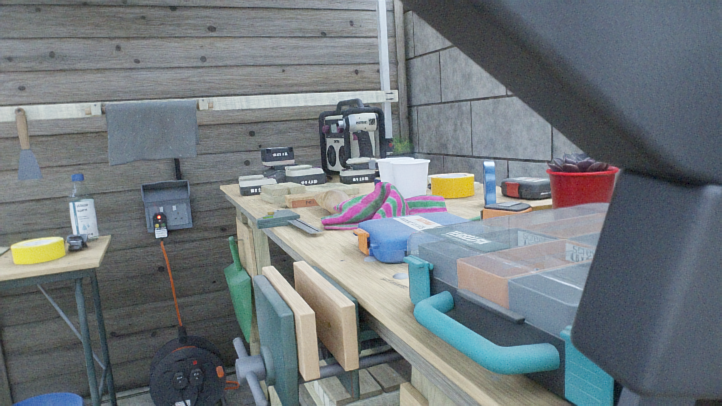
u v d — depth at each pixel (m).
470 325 0.446
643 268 0.106
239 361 0.648
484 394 0.374
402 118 2.440
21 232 1.921
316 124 2.298
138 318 2.114
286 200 1.310
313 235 0.952
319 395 1.330
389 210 0.970
